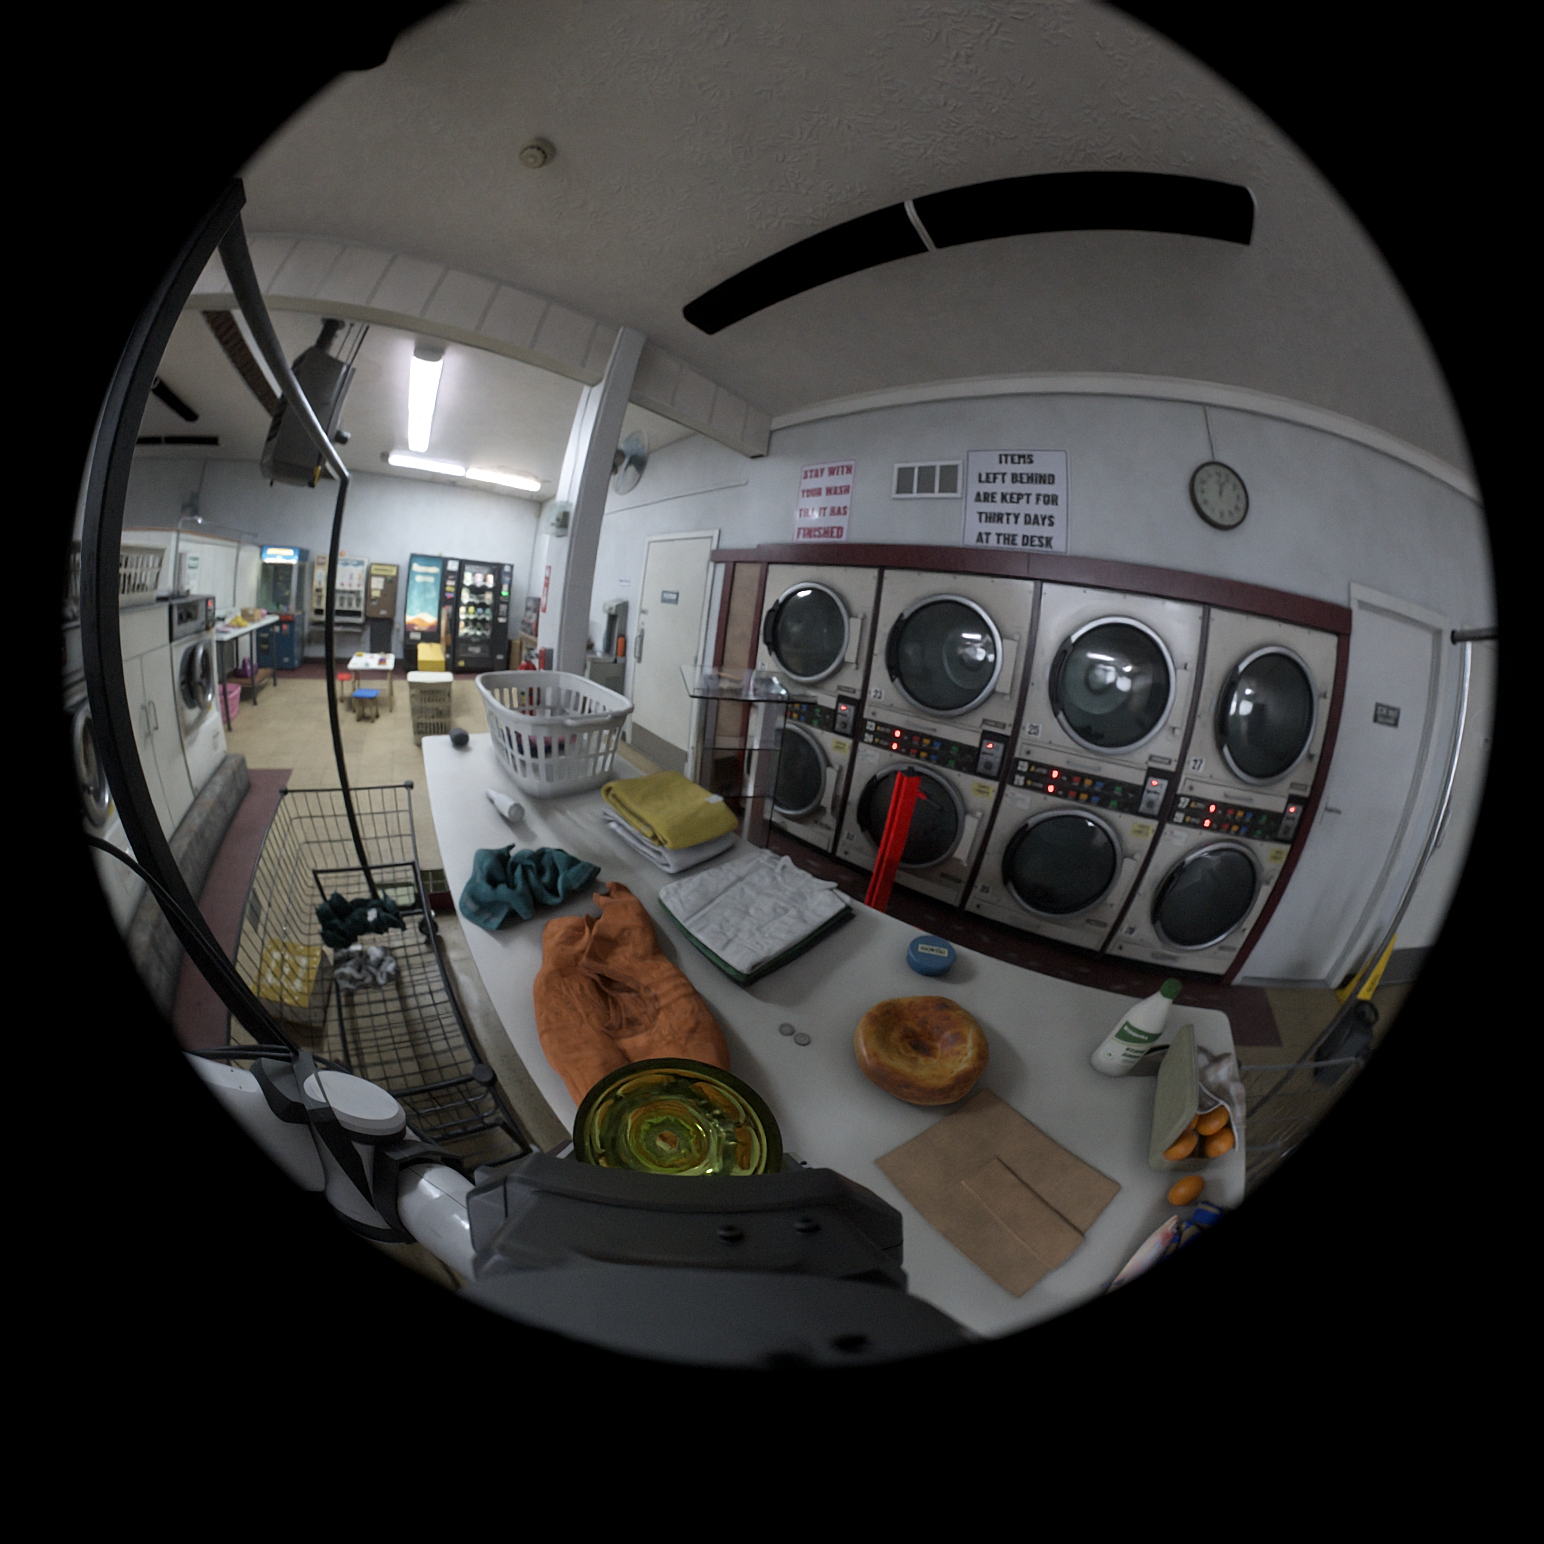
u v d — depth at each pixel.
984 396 1.761
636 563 3.864
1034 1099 0.251
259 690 1.971
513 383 2.276
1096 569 1.435
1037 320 1.166
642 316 1.586
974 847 1.763
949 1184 0.150
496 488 5.360
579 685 1.494
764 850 0.922
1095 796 1.406
